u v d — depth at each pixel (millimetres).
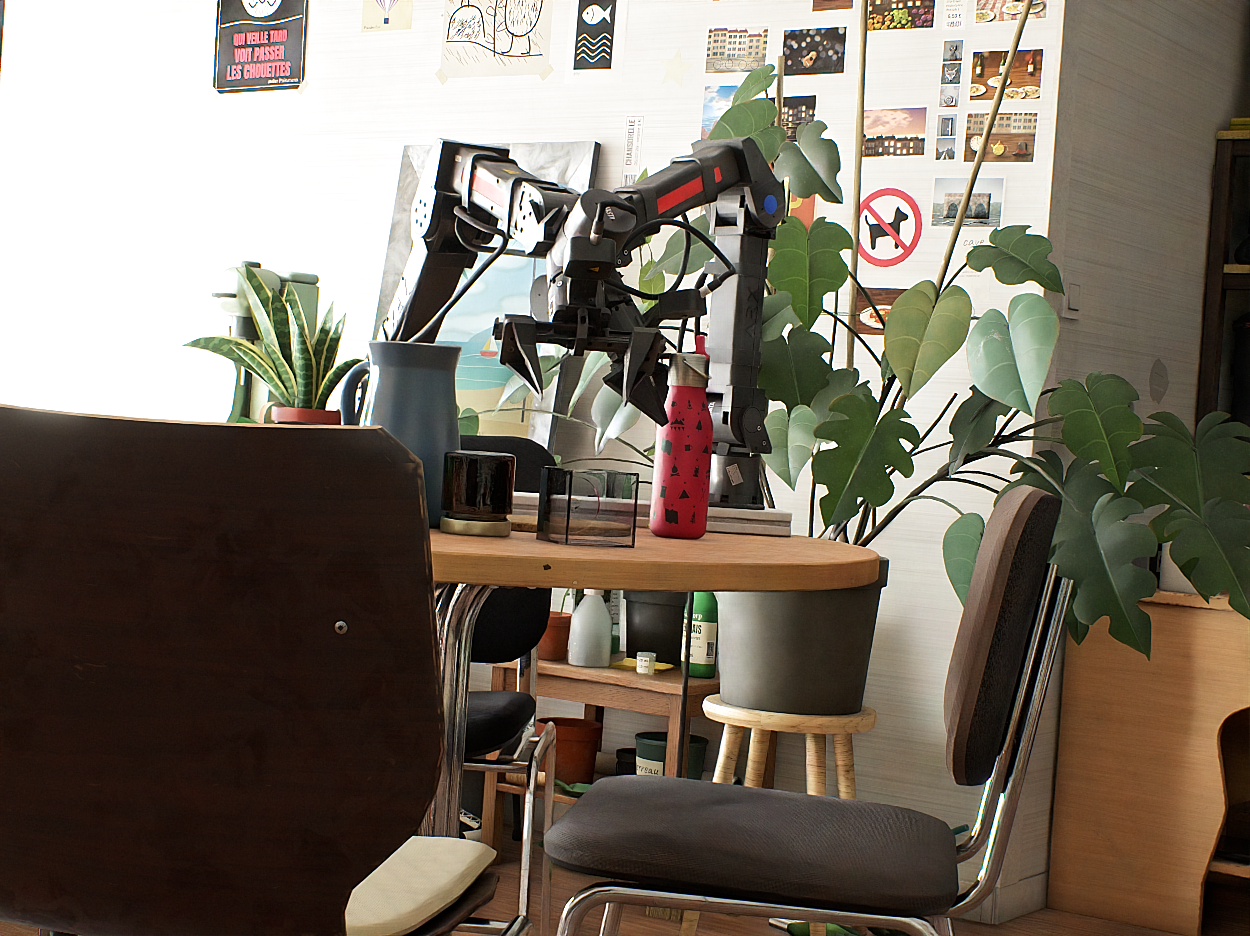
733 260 2635
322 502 1559
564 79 4513
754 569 2077
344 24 4874
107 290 5306
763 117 3709
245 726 1590
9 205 5525
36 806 1626
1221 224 4538
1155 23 4249
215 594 1575
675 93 4351
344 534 1563
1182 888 3926
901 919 2059
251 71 5038
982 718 2051
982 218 3954
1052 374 3934
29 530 1591
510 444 3227
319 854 1604
